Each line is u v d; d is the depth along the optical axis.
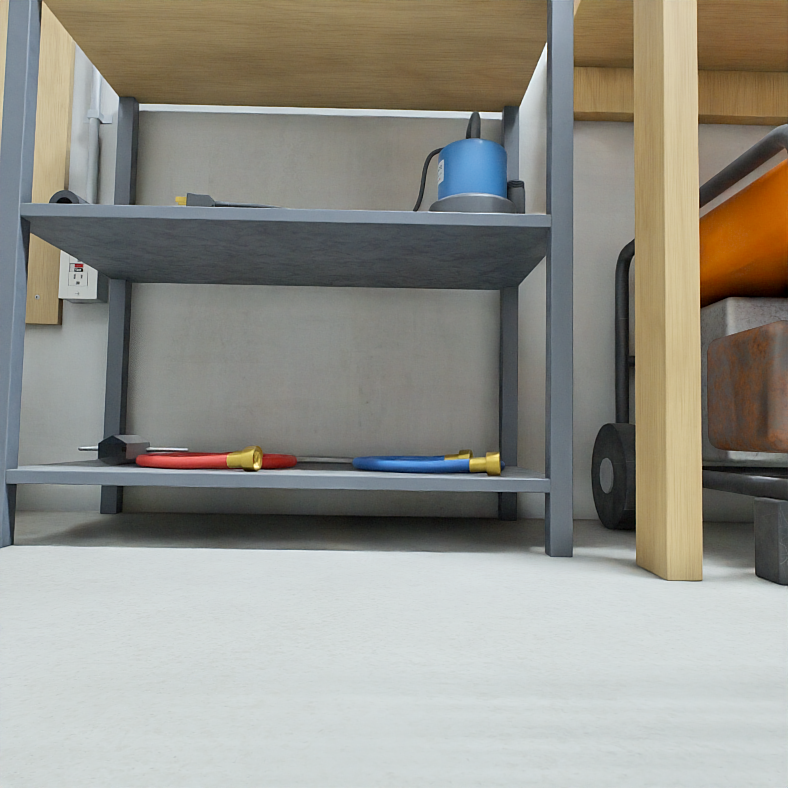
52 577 0.679
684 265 0.735
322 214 0.867
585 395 1.258
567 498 0.847
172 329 1.254
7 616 0.536
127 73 1.159
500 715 0.363
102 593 0.617
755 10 1.083
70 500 1.232
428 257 1.029
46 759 0.306
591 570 0.765
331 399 1.251
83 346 1.250
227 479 0.845
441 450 1.248
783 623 0.557
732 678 0.426
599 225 1.279
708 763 0.314
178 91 1.217
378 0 0.951
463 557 0.832
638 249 0.813
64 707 0.363
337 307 1.262
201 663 0.436
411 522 1.153
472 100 1.231
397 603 0.600
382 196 1.276
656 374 0.752
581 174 1.284
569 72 0.882
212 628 0.514
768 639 0.511
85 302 1.249
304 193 1.274
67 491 1.233
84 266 1.211
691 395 0.727
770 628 0.541
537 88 1.293
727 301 0.979
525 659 0.456
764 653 0.477
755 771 0.307
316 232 0.911
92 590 0.627
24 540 0.897
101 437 1.240
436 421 1.251
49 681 0.400
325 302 1.262
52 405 1.243
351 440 1.247
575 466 1.250
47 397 1.243
